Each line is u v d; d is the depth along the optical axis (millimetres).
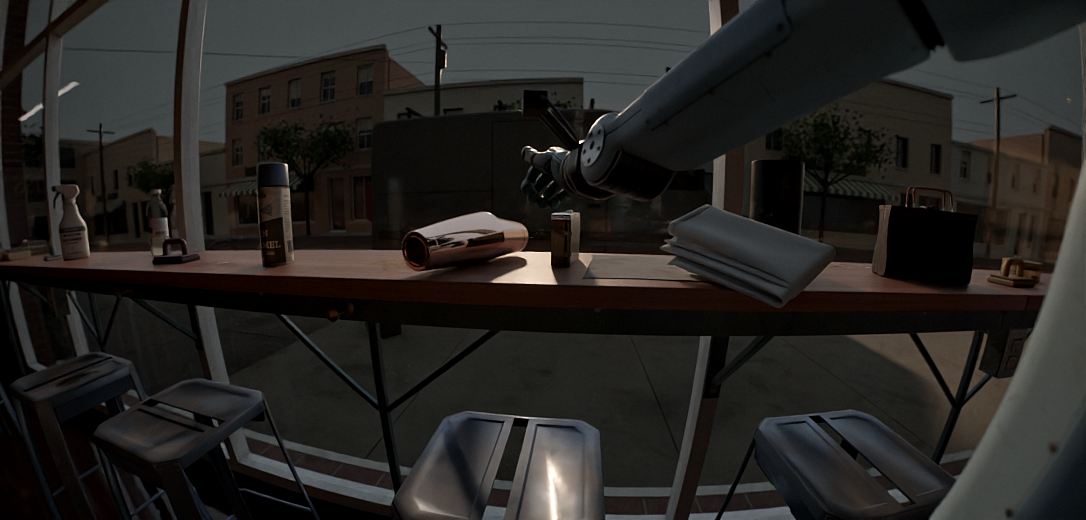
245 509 895
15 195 1409
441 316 559
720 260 468
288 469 1180
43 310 1694
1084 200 56
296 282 533
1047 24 58
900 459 451
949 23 84
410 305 562
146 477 462
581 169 351
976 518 81
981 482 85
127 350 2425
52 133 1079
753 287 419
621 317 524
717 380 808
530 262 666
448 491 498
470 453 593
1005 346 441
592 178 329
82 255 850
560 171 422
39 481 558
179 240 696
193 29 873
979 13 72
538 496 493
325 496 1115
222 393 707
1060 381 61
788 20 141
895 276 532
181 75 878
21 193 1451
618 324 526
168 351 2525
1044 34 63
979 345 636
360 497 1096
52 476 939
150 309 864
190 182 984
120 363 765
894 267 525
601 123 320
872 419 579
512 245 694
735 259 451
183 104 906
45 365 1644
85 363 726
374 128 4630
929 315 452
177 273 572
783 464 516
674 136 244
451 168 4612
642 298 470
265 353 2702
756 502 1090
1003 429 82
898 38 107
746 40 167
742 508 1074
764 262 408
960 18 79
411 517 438
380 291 515
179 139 922
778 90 168
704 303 460
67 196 791
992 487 79
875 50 119
